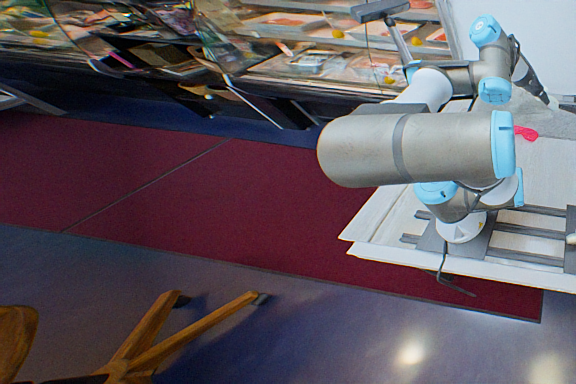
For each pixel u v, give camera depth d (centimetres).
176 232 126.8
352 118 18.0
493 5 78.3
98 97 216.3
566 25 80.2
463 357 95.4
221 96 184.5
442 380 90.2
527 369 93.7
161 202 139.6
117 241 121.9
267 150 175.8
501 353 96.9
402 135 17.2
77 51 161.0
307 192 149.9
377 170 17.2
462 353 96.3
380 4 50.2
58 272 110.6
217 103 179.5
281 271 115.1
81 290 105.8
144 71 153.7
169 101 213.7
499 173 19.4
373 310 105.7
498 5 78.1
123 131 183.4
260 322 100.5
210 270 114.4
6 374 55.4
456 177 19.1
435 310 106.8
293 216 137.1
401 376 90.4
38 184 144.5
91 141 173.7
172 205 138.5
